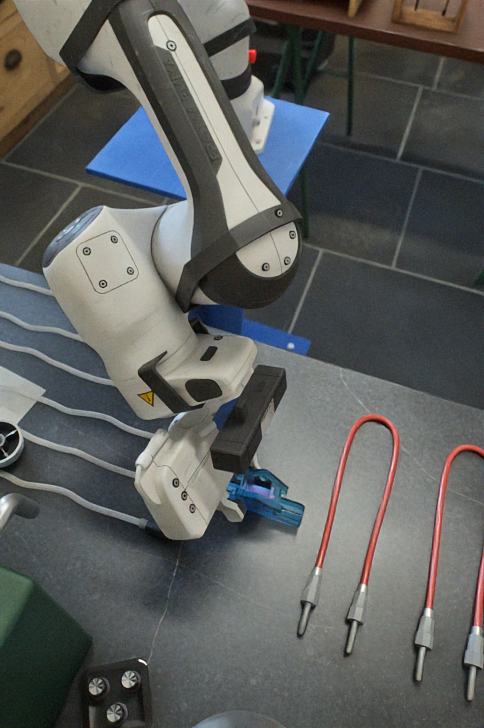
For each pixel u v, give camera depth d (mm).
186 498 500
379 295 1888
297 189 2185
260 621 567
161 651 549
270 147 1032
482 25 1384
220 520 624
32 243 1976
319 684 537
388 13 1404
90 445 670
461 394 1676
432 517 633
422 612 576
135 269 472
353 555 607
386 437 689
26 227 2020
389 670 546
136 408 519
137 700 514
